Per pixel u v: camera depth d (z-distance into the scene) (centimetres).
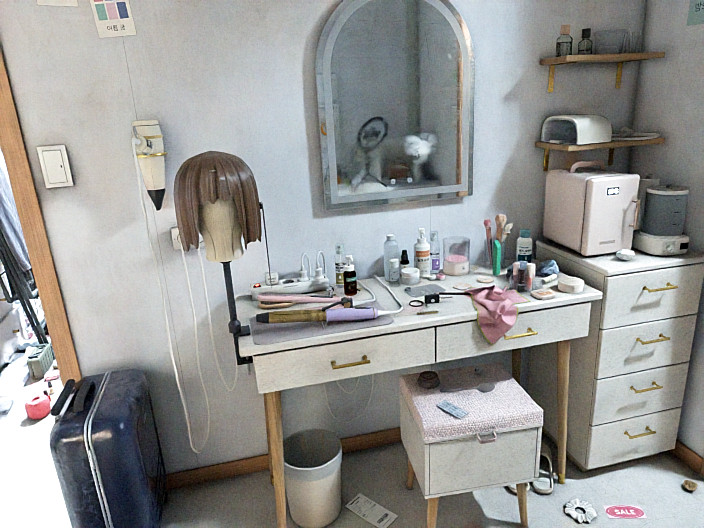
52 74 143.4
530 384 210.5
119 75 147.5
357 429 202.8
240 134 160.2
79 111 147.6
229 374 182.6
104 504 143.8
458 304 153.2
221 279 172.0
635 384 173.8
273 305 156.9
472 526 166.0
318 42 158.1
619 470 186.6
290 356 137.3
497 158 184.1
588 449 178.1
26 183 148.6
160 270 166.2
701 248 171.6
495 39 171.4
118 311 166.7
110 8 142.2
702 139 166.2
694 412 182.5
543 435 207.6
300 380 140.2
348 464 197.2
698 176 169.3
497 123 180.2
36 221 152.1
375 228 180.3
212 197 119.1
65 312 162.0
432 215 184.2
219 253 129.5
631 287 161.3
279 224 171.5
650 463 189.2
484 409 150.7
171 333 173.1
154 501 157.1
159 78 150.2
